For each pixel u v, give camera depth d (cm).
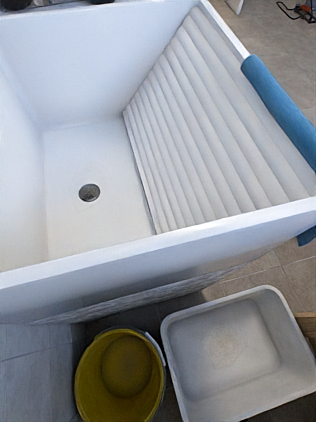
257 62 38.4
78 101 66.7
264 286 88.0
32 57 53.8
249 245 35.5
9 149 47.3
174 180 52.1
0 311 31.1
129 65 61.3
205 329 98.5
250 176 38.1
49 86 60.8
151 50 59.4
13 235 41.0
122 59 59.5
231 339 96.8
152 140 60.1
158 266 31.7
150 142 60.7
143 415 69.1
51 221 58.3
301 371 81.4
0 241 36.5
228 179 41.2
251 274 109.8
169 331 98.0
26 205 49.3
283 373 87.2
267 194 35.8
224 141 42.7
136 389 88.8
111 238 56.5
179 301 103.9
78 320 77.5
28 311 36.8
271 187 35.1
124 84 65.7
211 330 98.3
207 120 46.6
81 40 53.4
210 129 45.6
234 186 40.1
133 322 99.9
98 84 63.7
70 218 58.9
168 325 97.2
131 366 92.2
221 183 42.3
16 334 48.3
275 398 73.2
